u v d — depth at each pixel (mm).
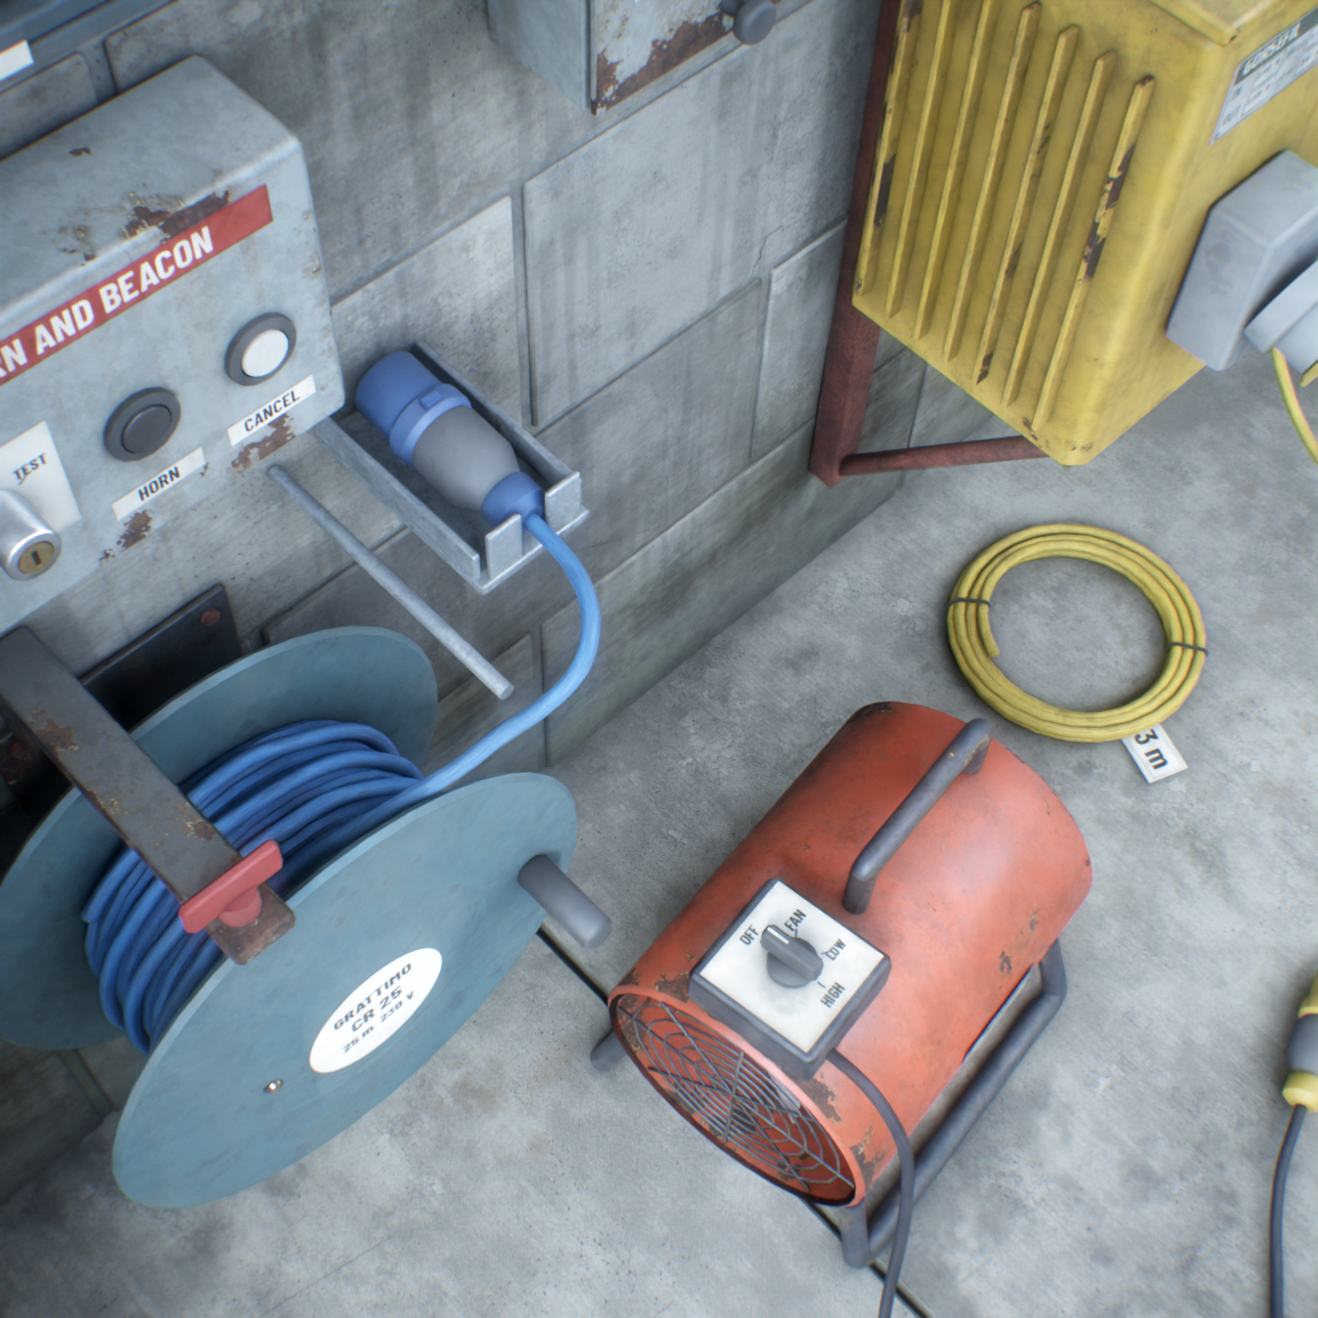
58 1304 1433
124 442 852
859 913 1313
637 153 1155
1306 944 1620
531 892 1159
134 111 822
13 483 827
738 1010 1242
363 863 999
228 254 830
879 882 1327
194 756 1075
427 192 1034
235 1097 1075
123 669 1107
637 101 1127
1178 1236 1487
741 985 1247
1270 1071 1560
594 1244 1469
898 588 1796
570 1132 1514
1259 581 1814
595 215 1166
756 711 1722
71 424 829
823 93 1265
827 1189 1387
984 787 1370
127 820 963
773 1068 1259
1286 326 1179
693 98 1159
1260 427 1912
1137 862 1655
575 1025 1561
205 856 954
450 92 994
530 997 1572
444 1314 1439
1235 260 1167
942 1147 1497
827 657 1754
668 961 1325
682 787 1679
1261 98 1106
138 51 829
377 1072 1214
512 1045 1550
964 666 1731
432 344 1130
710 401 1438
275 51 887
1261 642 1778
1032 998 1586
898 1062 1299
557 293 1193
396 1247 1463
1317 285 1170
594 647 1004
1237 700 1744
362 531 1209
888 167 1266
